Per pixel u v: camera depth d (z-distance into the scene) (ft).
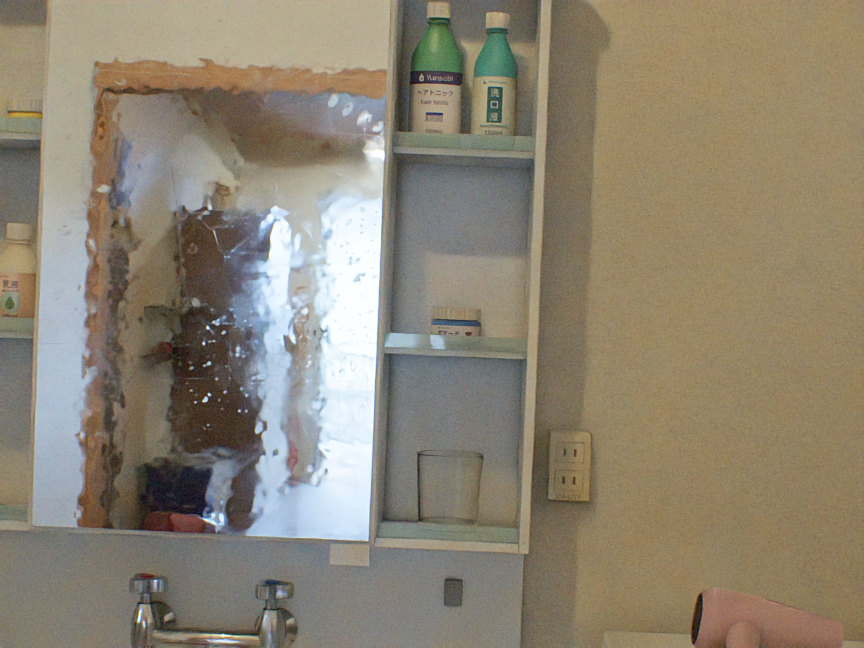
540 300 6.527
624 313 6.520
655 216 6.512
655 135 6.508
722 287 6.510
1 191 6.544
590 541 6.536
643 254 6.515
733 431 6.517
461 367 6.511
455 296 6.508
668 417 6.522
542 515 6.539
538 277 6.021
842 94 6.488
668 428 6.522
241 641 6.245
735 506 6.520
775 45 6.492
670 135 6.506
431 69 6.211
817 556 6.516
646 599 6.534
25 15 6.532
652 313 6.518
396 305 6.514
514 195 6.497
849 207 6.494
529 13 6.486
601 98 6.510
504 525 6.516
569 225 6.520
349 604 6.480
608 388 6.526
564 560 6.539
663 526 6.528
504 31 6.240
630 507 6.530
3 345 6.552
